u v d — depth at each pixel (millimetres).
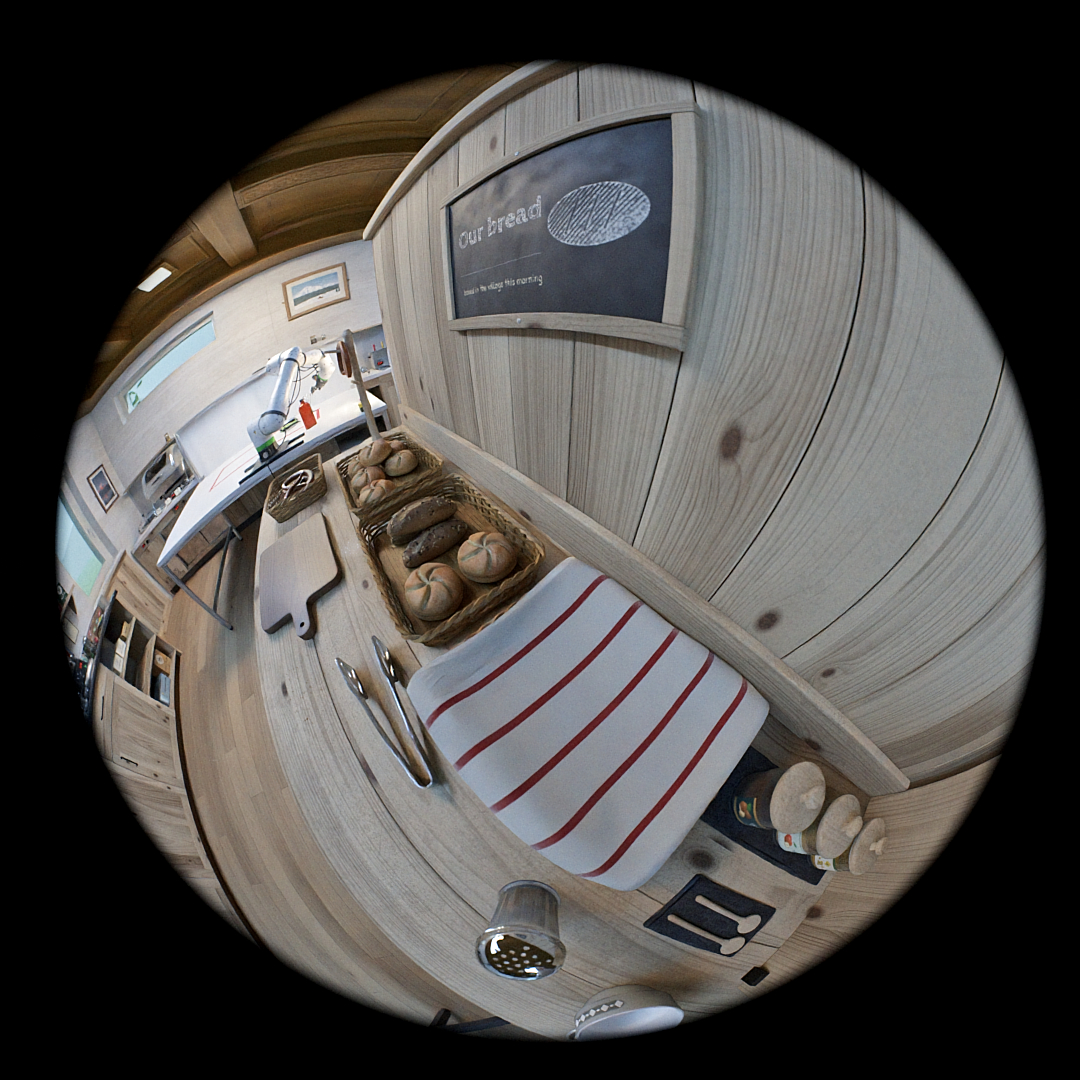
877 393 79
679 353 191
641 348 214
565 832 164
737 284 113
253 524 1831
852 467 124
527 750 233
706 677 265
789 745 240
